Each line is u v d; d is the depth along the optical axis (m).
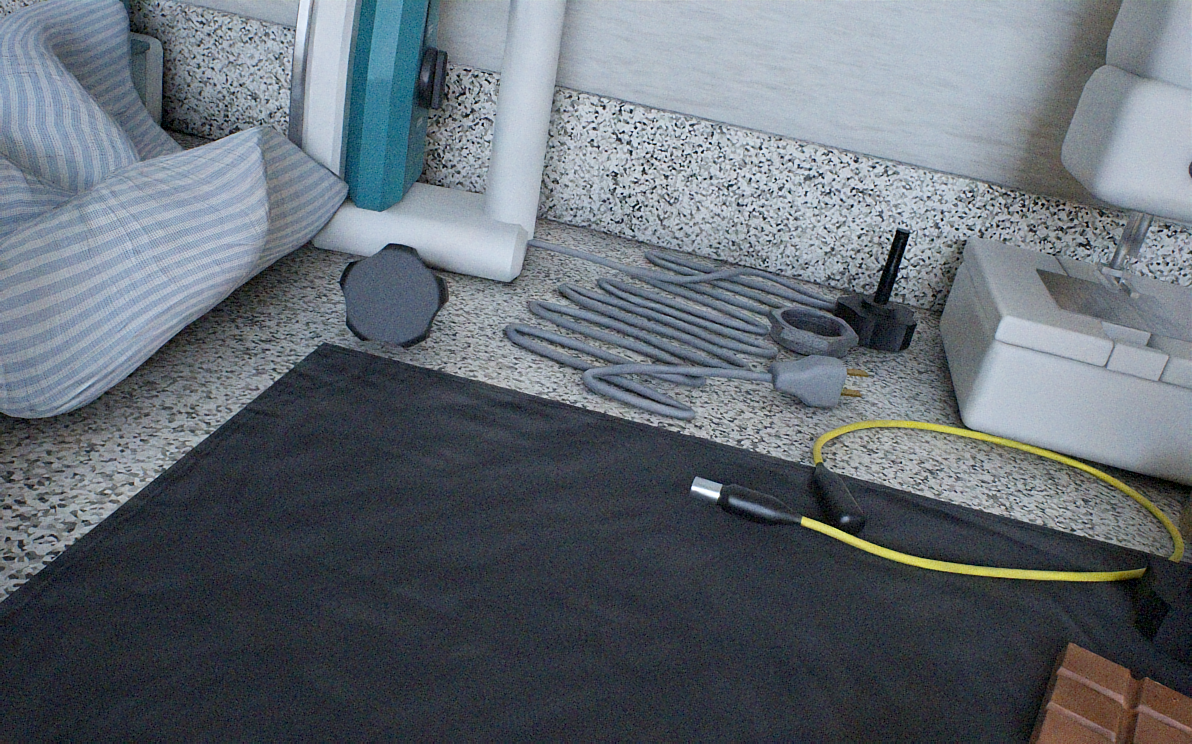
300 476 0.403
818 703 0.337
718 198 0.756
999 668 0.373
